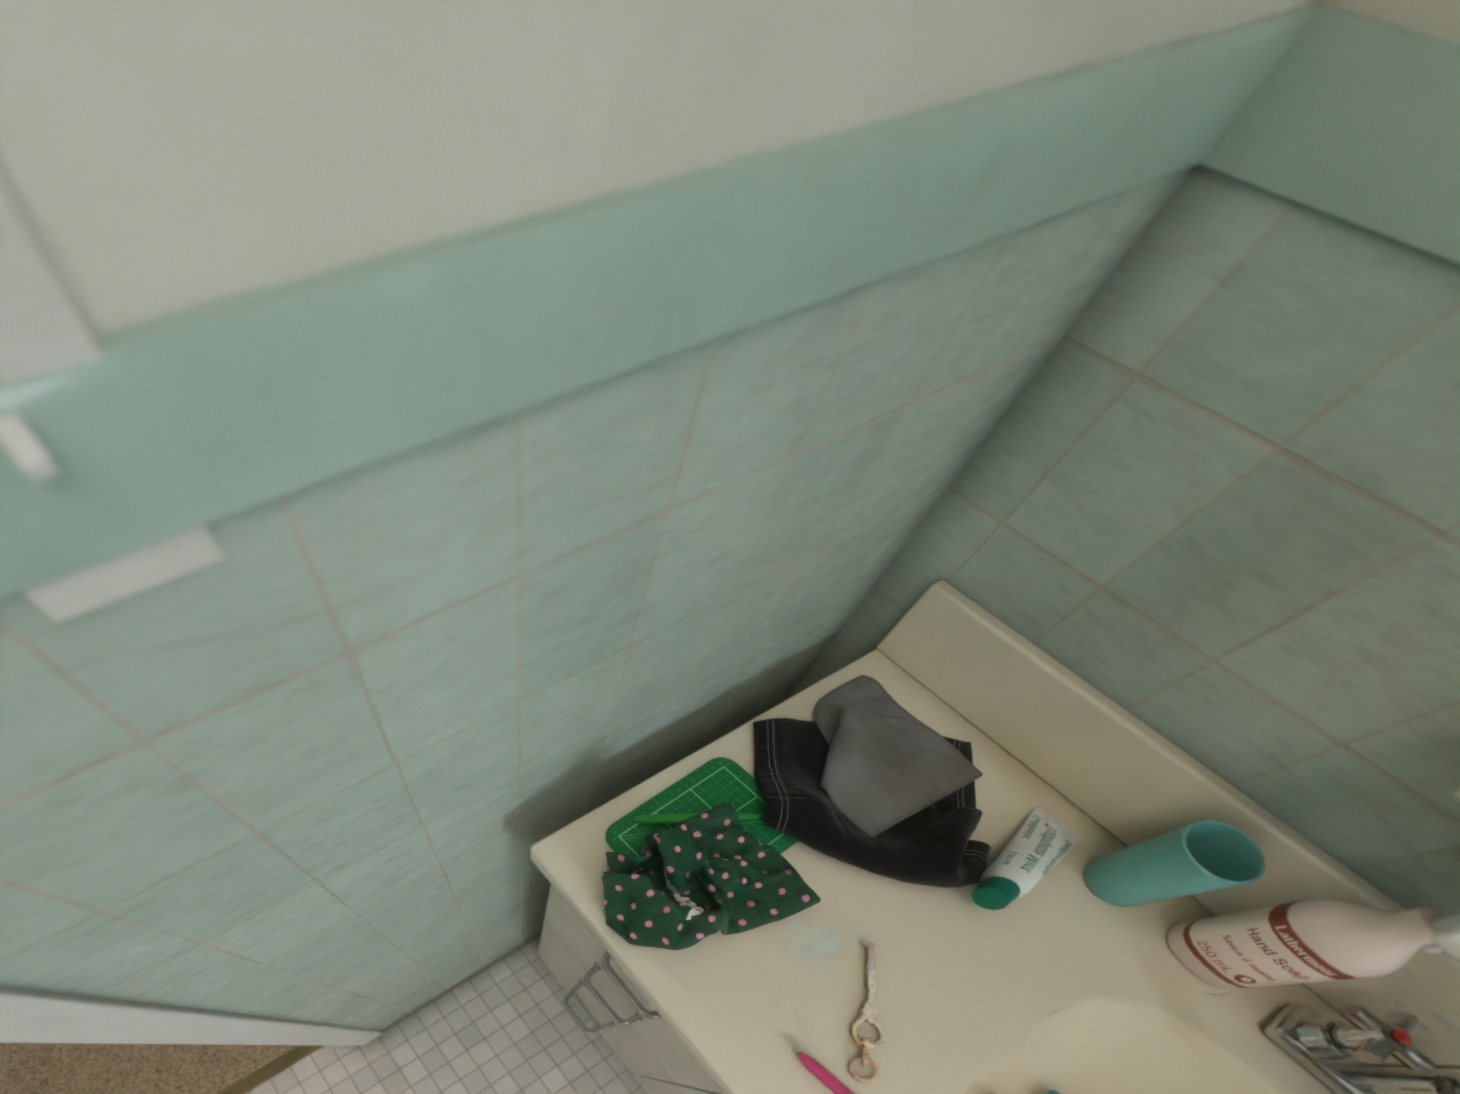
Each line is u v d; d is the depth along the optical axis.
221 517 0.180
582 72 0.144
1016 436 0.427
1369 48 0.254
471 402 0.193
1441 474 0.300
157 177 0.121
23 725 0.204
